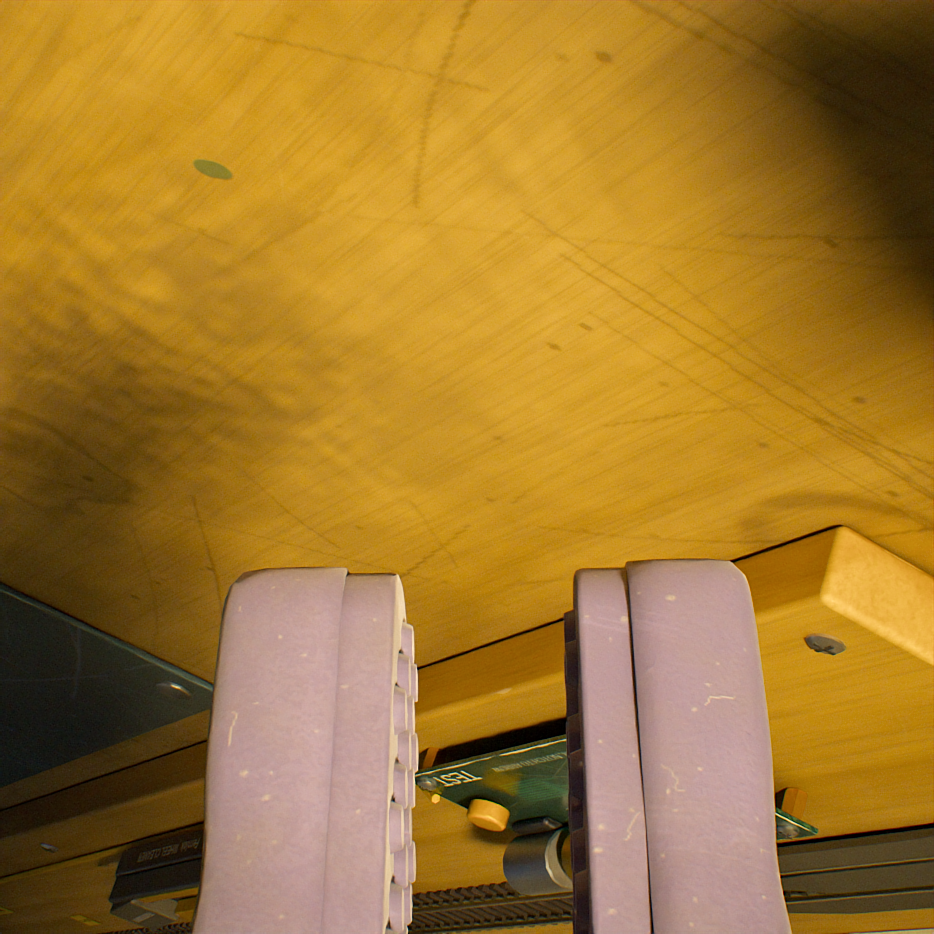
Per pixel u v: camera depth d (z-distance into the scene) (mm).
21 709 701
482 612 483
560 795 501
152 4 300
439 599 484
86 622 593
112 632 593
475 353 366
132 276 382
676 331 336
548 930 681
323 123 314
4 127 347
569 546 431
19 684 671
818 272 308
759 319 325
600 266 326
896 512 370
